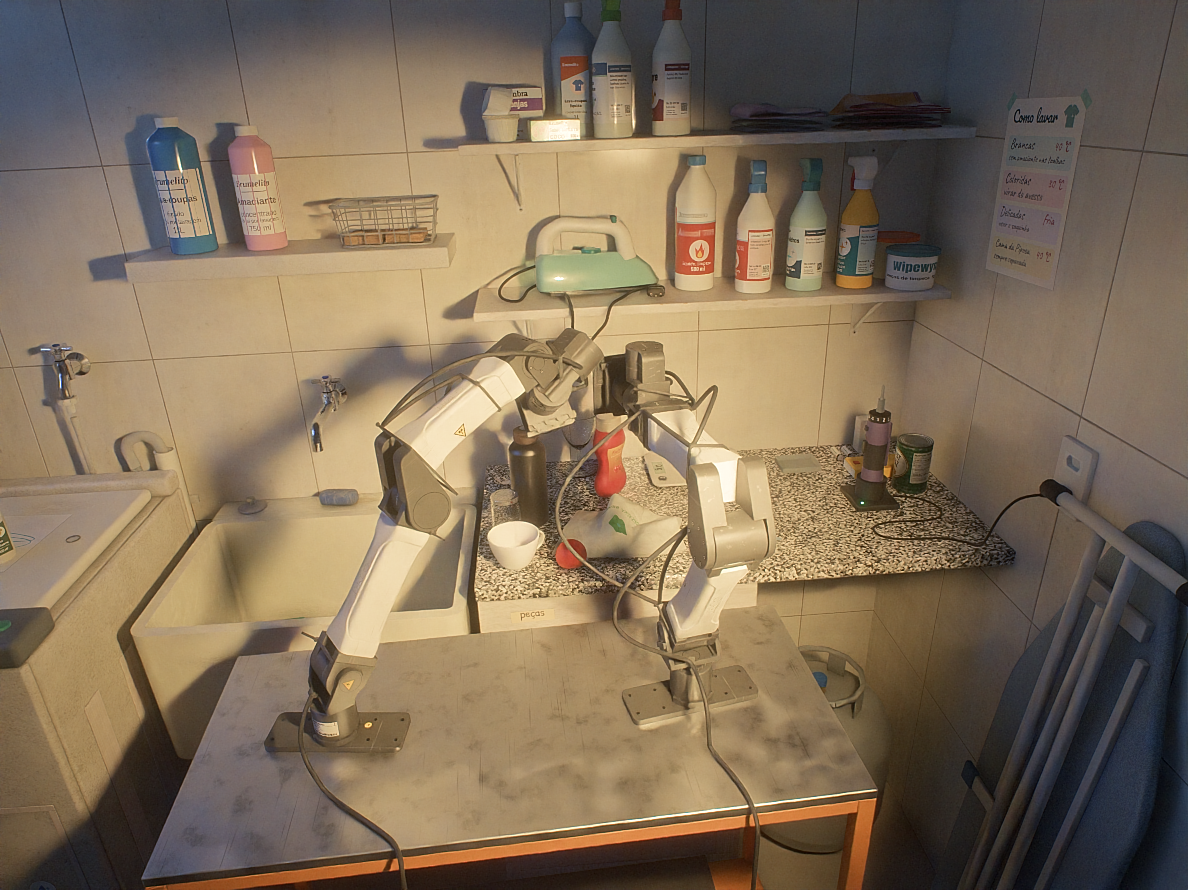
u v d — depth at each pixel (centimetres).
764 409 186.6
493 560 148.4
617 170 162.4
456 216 163.8
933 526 154.5
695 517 94.6
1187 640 106.6
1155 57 105.9
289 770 109.3
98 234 160.0
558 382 115.7
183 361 171.9
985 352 151.8
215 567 172.5
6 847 133.1
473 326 173.4
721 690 119.8
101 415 175.4
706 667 116.0
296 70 150.7
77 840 133.6
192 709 146.0
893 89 159.8
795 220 153.8
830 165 165.0
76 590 138.0
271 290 167.1
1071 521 129.4
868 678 218.8
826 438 190.9
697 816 101.0
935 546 147.8
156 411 176.0
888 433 157.4
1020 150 136.8
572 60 145.2
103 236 160.2
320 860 96.4
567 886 149.8
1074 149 123.1
